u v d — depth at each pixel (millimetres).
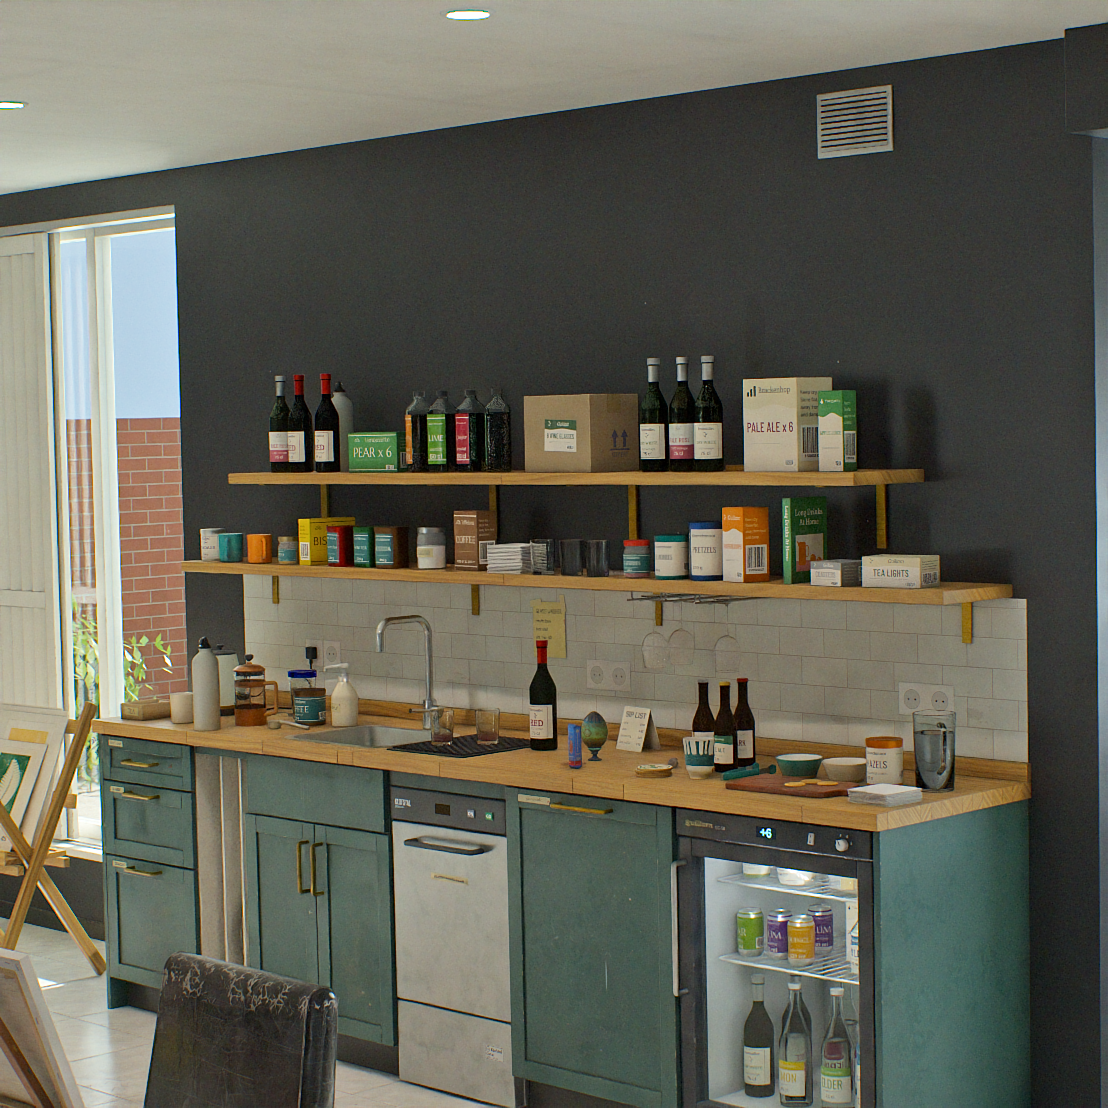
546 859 6303
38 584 8973
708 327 6603
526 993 6382
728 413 6569
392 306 7493
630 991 6117
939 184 6048
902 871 5598
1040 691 5915
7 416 9050
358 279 7597
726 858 5878
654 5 5217
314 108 6775
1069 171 5779
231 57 5813
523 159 7062
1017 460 5926
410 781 6664
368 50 5754
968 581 6052
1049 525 5872
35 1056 3483
